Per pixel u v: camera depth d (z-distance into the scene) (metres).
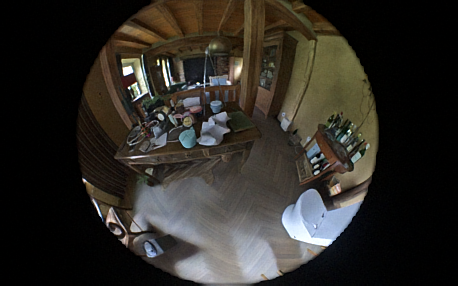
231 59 3.344
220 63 3.414
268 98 1.686
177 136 0.469
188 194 0.786
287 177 0.915
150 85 1.560
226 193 0.834
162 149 0.389
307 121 1.143
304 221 0.226
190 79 4.208
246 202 0.743
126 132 0.928
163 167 1.010
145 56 0.914
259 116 2.094
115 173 0.420
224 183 0.929
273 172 1.004
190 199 0.743
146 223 0.312
